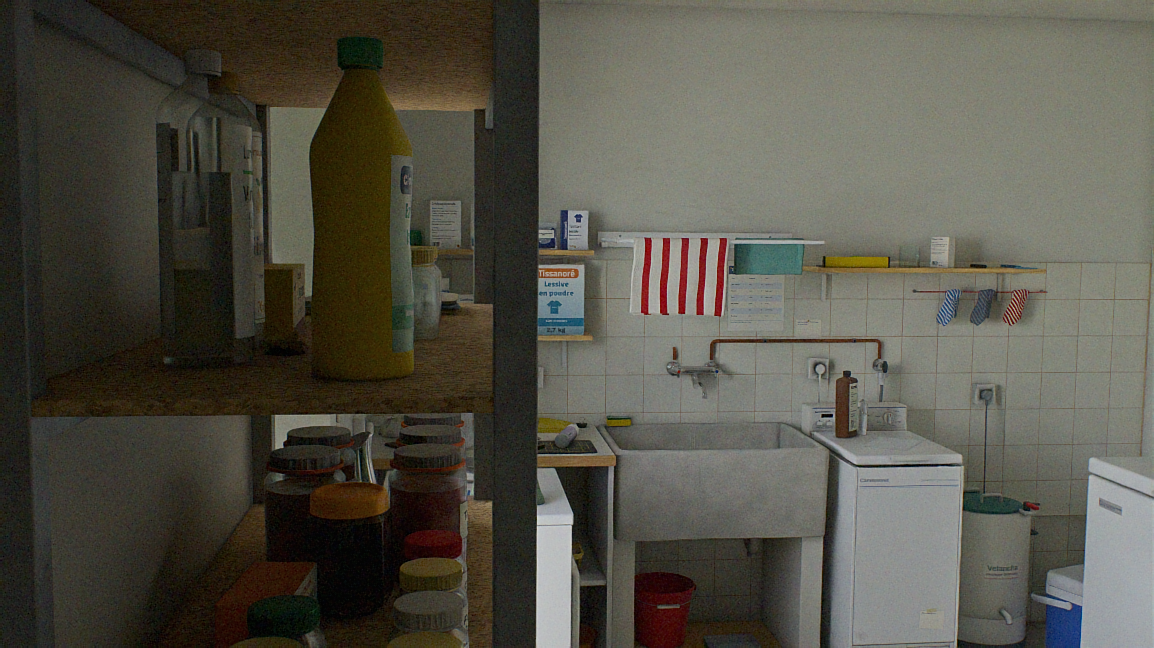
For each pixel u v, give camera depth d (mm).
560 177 4221
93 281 988
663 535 3819
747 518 3846
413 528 1318
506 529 794
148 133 1164
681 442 4320
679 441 4319
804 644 3962
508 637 801
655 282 3815
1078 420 4540
